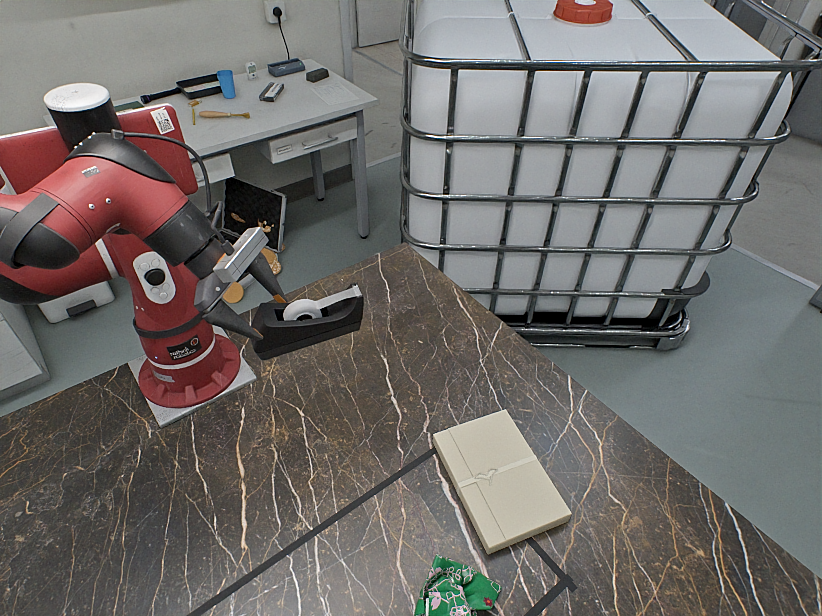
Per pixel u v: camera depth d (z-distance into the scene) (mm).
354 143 2539
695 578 919
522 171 1797
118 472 1041
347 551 938
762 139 1684
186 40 2381
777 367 2293
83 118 778
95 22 2159
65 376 2201
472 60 1528
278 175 3028
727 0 2412
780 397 2180
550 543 954
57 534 957
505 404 1167
